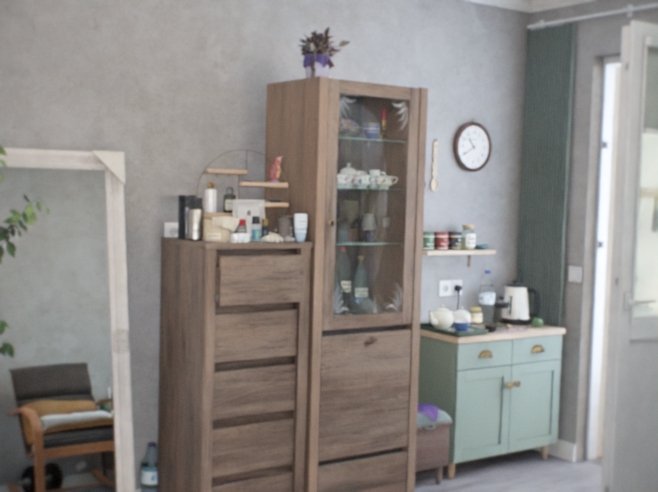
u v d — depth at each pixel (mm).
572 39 5128
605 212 5163
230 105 4344
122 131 4051
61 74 3882
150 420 4221
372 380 4188
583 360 5176
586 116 5098
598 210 5144
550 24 5262
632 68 3846
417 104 4228
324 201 3968
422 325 4942
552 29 5252
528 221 5416
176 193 4218
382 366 4216
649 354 4091
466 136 5180
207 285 3695
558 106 5226
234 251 3818
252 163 4433
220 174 4339
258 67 4416
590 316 5184
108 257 3968
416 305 4303
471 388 4792
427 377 4906
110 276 3962
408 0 4904
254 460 3890
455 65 5123
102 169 3974
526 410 5040
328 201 3984
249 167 4425
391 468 4288
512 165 5427
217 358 3757
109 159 3969
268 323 3884
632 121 3869
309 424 4012
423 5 4964
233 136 4365
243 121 4390
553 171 5249
